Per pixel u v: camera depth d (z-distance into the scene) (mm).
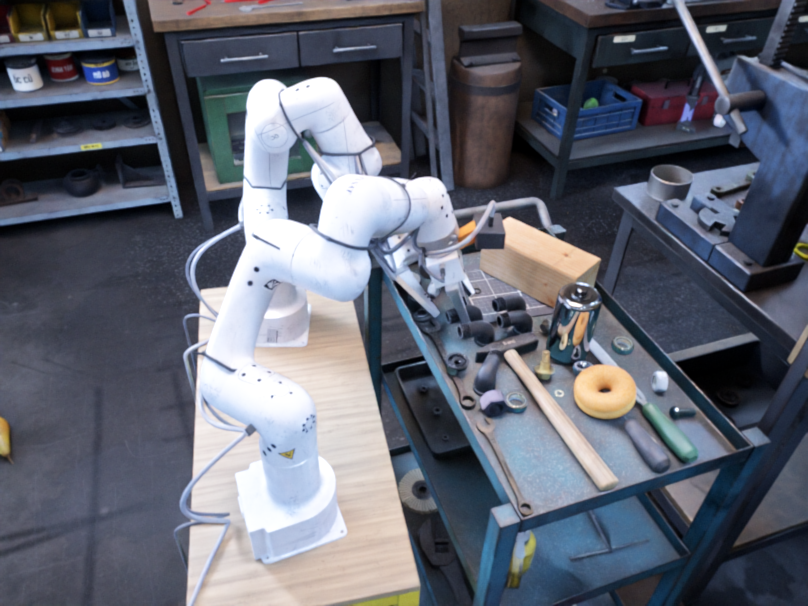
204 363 874
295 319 1286
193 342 2310
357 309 2470
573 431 972
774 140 1137
